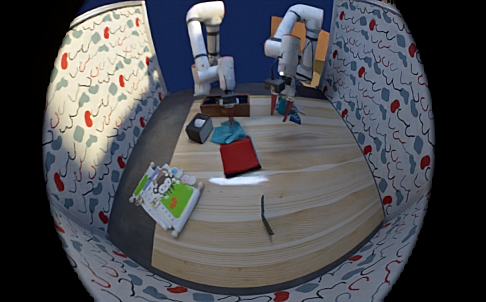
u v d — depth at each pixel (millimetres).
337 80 698
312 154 530
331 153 523
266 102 808
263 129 647
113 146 433
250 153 529
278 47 427
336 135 598
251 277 261
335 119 693
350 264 164
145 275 186
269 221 374
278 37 432
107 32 201
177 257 292
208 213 401
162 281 206
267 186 456
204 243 334
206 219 387
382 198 281
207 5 429
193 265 282
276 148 565
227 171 471
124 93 498
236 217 391
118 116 468
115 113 440
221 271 276
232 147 554
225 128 640
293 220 365
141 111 695
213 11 463
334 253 249
